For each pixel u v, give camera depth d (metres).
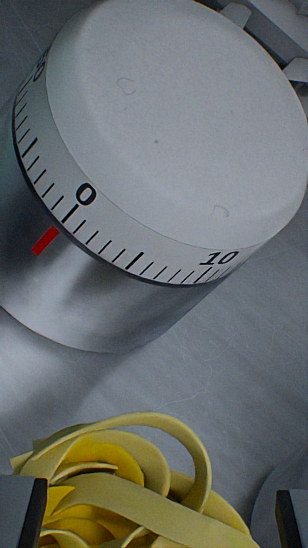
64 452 0.264
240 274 0.354
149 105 0.275
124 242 0.280
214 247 0.281
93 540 0.277
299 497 0.210
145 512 0.256
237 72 0.293
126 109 0.273
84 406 0.310
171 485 0.273
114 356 0.321
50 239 0.287
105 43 0.280
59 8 0.369
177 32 0.290
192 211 0.273
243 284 0.353
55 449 0.265
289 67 0.370
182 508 0.256
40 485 0.210
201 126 0.279
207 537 0.255
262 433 0.332
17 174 0.289
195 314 0.340
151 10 0.290
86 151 0.272
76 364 0.314
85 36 0.281
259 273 0.358
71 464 0.267
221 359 0.337
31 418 0.301
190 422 0.323
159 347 0.329
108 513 0.267
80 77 0.275
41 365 0.309
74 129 0.273
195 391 0.328
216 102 0.285
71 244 0.286
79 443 0.267
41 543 0.270
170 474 0.270
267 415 0.335
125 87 0.275
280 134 0.291
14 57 0.351
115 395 0.315
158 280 0.289
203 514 0.275
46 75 0.281
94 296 0.295
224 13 0.370
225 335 0.341
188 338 0.335
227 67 0.292
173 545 0.262
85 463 0.268
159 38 0.286
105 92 0.274
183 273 0.288
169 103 0.278
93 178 0.273
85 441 0.267
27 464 0.265
